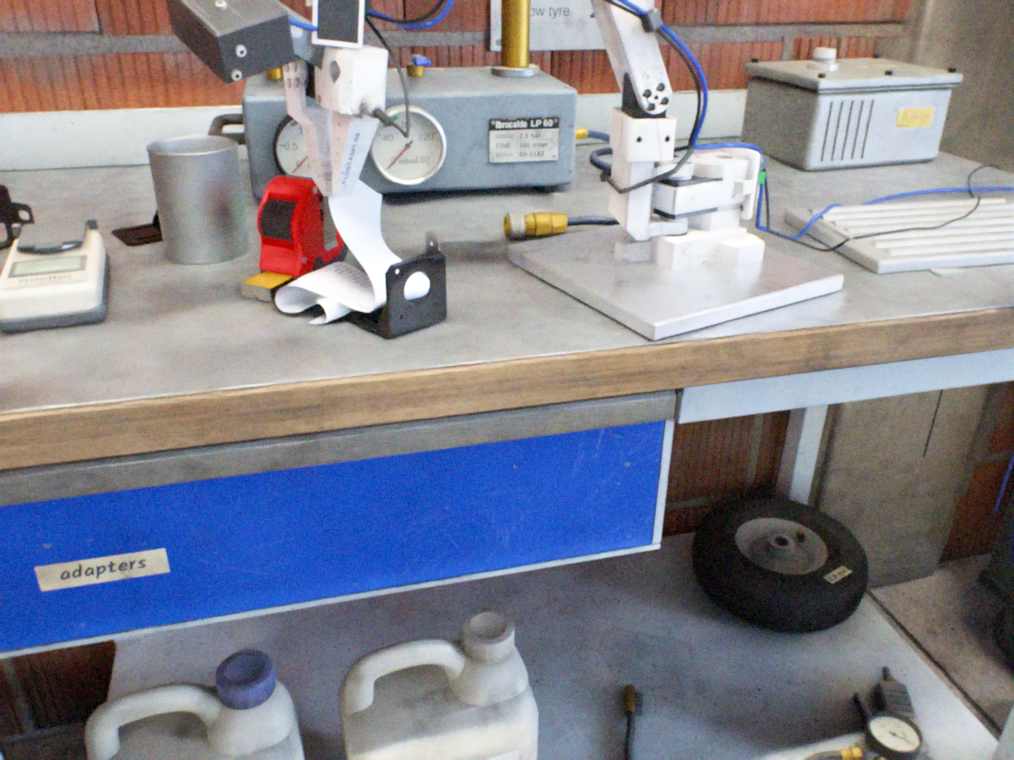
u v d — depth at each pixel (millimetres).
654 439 647
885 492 1561
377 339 569
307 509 595
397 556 634
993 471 1643
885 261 684
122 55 956
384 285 586
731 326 594
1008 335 644
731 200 661
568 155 874
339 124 567
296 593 625
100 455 500
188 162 653
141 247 727
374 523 615
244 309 611
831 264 709
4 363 531
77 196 862
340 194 597
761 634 1240
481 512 636
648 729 1090
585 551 679
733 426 1426
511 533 652
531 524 653
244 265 691
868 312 620
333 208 601
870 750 1037
